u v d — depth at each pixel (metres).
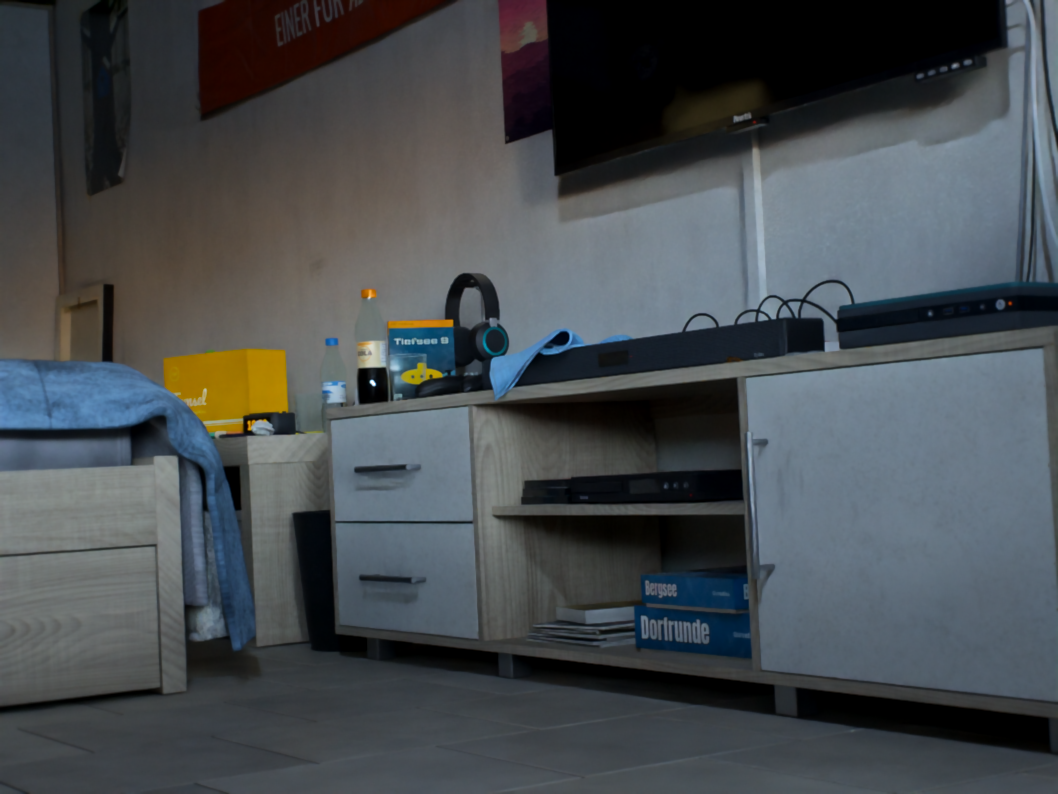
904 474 2.188
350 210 4.342
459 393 3.265
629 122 3.208
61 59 6.057
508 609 3.045
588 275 3.513
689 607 2.619
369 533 3.344
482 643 3.015
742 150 3.092
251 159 4.810
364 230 4.284
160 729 2.618
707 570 2.738
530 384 3.005
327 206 4.443
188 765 2.276
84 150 5.889
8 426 2.848
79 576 2.951
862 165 2.873
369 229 4.263
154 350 5.416
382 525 3.301
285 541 3.824
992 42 2.499
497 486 3.047
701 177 3.215
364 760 2.245
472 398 3.027
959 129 2.700
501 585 3.040
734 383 2.651
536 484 3.006
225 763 2.277
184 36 5.173
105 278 5.752
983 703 2.089
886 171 2.829
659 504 2.647
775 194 3.049
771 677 2.400
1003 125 2.629
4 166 5.961
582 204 3.526
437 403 3.125
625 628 2.872
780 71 2.869
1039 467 2.014
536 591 3.080
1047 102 2.561
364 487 3.357
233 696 2.968
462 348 3.630
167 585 3.035
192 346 5.172
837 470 2.286
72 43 5.963
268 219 4.729
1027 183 2.594
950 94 2.714
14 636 2.884
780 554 2.381
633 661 2.659
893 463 2.203
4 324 5.929
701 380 2.512
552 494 2.962
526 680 2.990
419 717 2.608
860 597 2.256
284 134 4.638
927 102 2.754
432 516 3.148
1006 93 2.623
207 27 4.992
